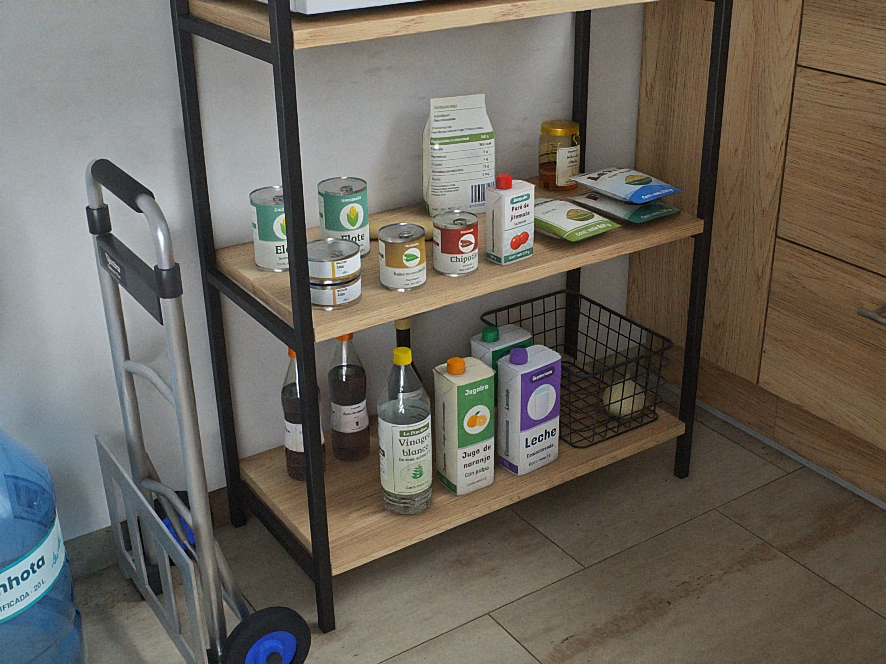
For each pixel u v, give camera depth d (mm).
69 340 1619
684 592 1715
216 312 1715
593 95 2014
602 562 1786
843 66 1676
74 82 1491
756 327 1967
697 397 2242
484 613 1678
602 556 1801
